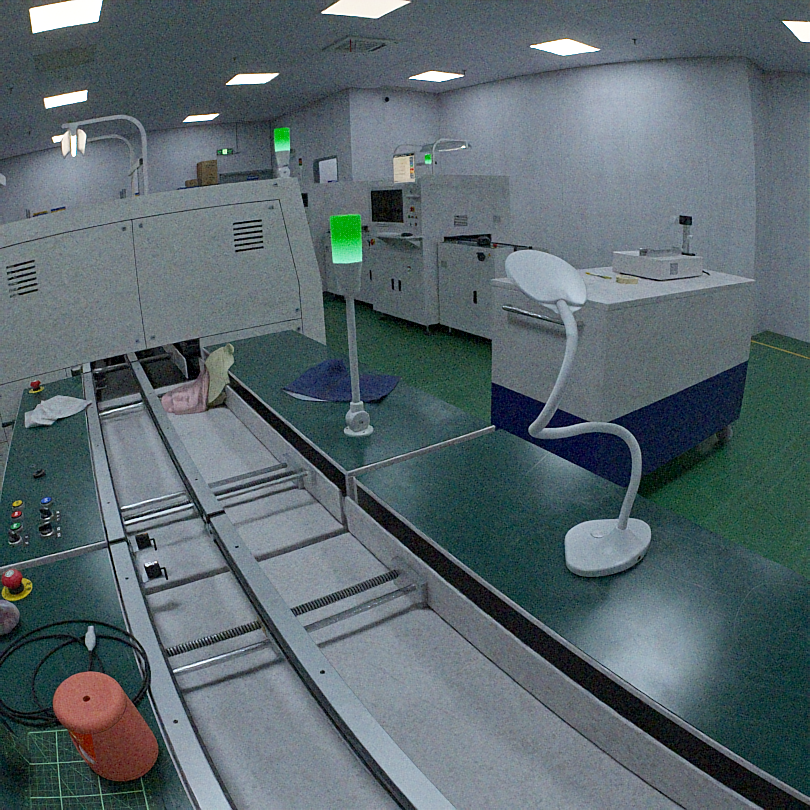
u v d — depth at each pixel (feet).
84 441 3.946
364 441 3.840
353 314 3.691
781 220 16.531
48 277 5.195
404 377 14.303
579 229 23.262
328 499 3.640
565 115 21.906
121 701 1.345
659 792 1.532
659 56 16.480
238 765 1.813
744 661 1.693
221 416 5.363
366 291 21.602
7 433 5.336
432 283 17.520
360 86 25.819
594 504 2.937
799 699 1.414
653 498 8.296
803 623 1.785
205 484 3.323
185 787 1.357
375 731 1.646
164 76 18.071
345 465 3.519
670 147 18.060
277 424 5.133
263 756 1.872
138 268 5.766
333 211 23.661
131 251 5.662
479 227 17.869
